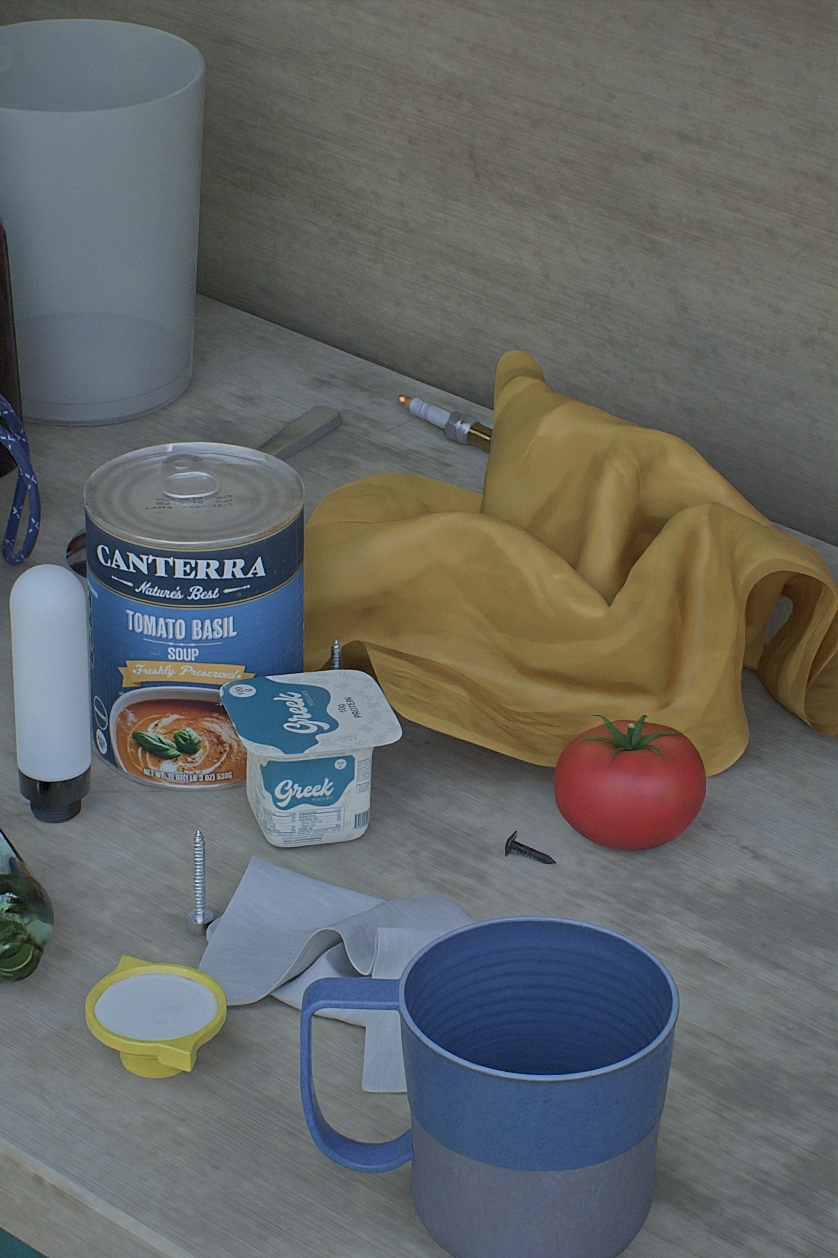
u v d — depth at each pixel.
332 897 1.334
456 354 1.733
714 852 1.381
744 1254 1.168
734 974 1.308
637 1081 1.101
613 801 1.349
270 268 1.801
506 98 1.648
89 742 1.380
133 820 1.393
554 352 1.687
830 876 1.367
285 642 1.402
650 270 1.627
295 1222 1.178
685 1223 1.181
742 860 1.376
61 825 1.389
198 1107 1.232
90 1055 1.257
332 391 1.738
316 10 1.711
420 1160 1.137
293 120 1.750
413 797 1.412
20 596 1.340
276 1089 1.242
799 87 1.530
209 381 1.745
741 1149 1.217
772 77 1.538
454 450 1.684
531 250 1.673
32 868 1.362
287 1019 1.279
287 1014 1.281
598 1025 1.168
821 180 1.540
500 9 1.630
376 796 1.412
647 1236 1.175
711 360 1.622
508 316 1.699
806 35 1.517
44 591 1.337
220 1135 1.218
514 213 1.671
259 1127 1.223
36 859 1.368
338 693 1.382
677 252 1.611
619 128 1.608
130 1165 1.203
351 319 1.774
